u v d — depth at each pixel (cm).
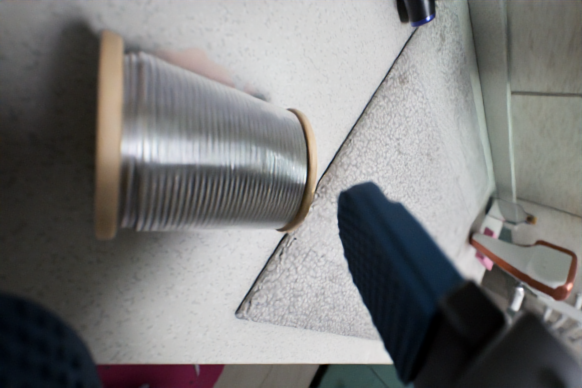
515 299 84.1
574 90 27.1
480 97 33.2
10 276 7.9
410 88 20.6
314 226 16.4
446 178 30.3
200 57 10.1
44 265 8.4
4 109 7.1
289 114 10.2
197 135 7.0
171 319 11.7
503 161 42.4
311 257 16.8
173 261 11.2
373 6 16.1
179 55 9.6
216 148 7.4
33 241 8.1
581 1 20.8
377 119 18.5
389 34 17.8
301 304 17.2
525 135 36.4
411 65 19.9
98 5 7.9
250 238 13.7
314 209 16.0
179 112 6.7
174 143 6.6
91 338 9.7
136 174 6.3
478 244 43.9
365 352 26.5
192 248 11.6
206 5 9.9
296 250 15.7
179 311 11.9
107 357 10.2
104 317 9.9
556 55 25.3
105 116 5.5
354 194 6.5
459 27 24.1
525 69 28.3
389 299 5.9
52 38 7.4
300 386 129.5
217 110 7.6
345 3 14.6
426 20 17.2
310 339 19.4
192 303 12.2
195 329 12.6
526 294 118.1
